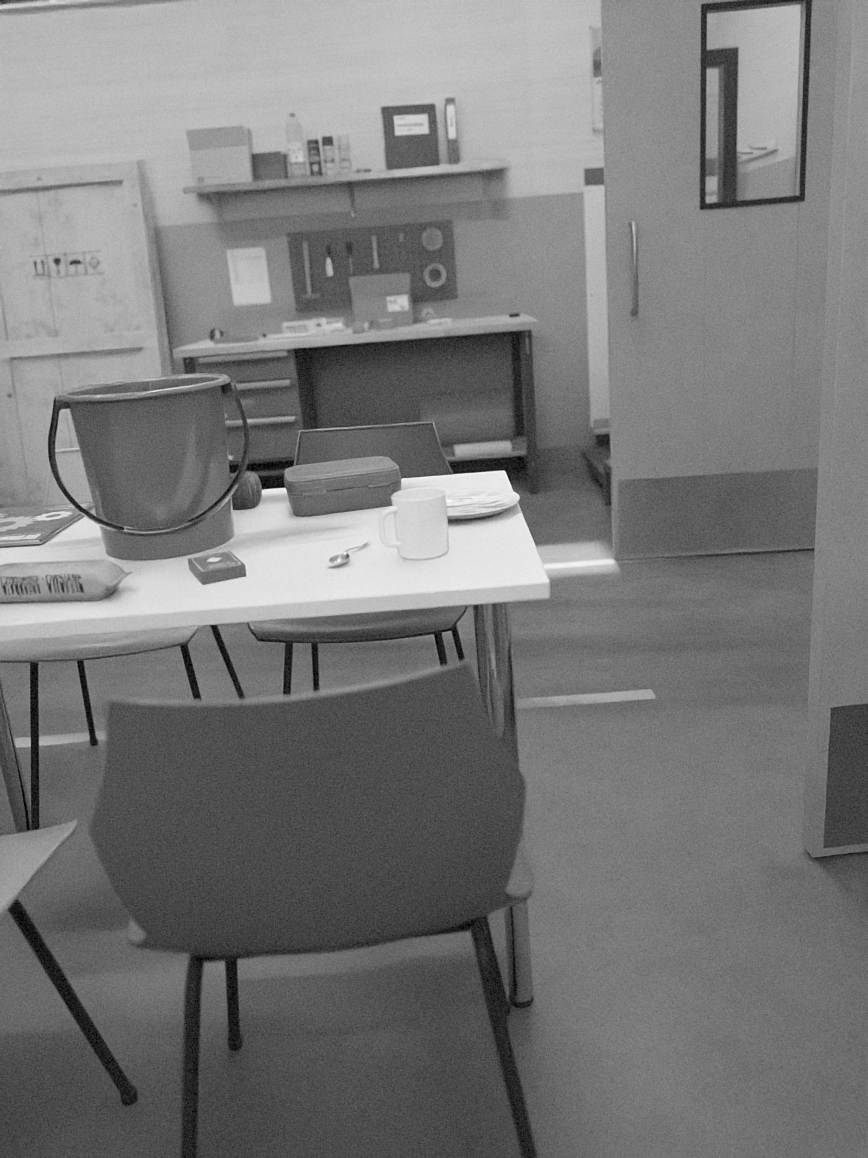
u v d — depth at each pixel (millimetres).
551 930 1714
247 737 847
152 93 5048
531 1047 1462
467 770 909
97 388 1613
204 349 4673
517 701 2623
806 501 3638
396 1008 1561
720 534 3696
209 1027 1553
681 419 3570
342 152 4983
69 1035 1560
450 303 5395
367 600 1273
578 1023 1500
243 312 5393
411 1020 1533
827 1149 1259
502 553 1410
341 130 5116
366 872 928
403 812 907
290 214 5240
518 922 1491
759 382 3515
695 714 2469
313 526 1654
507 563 1361
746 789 2109
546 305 5406
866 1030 1443
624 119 3269
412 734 874
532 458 4902
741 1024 1473
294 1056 1481
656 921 1715
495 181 5205
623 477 3650
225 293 5360
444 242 5272
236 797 879
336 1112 1375
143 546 1517
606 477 4448
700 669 2732
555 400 5569
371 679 2845
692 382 3527
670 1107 1340
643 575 3572
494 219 5264
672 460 3619
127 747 865
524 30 4985
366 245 5271
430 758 891
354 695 840
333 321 5164
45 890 1950
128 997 1634
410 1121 1351
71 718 2744
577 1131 1314
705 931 1680
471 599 1275
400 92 5065
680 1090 1366
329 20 4957
